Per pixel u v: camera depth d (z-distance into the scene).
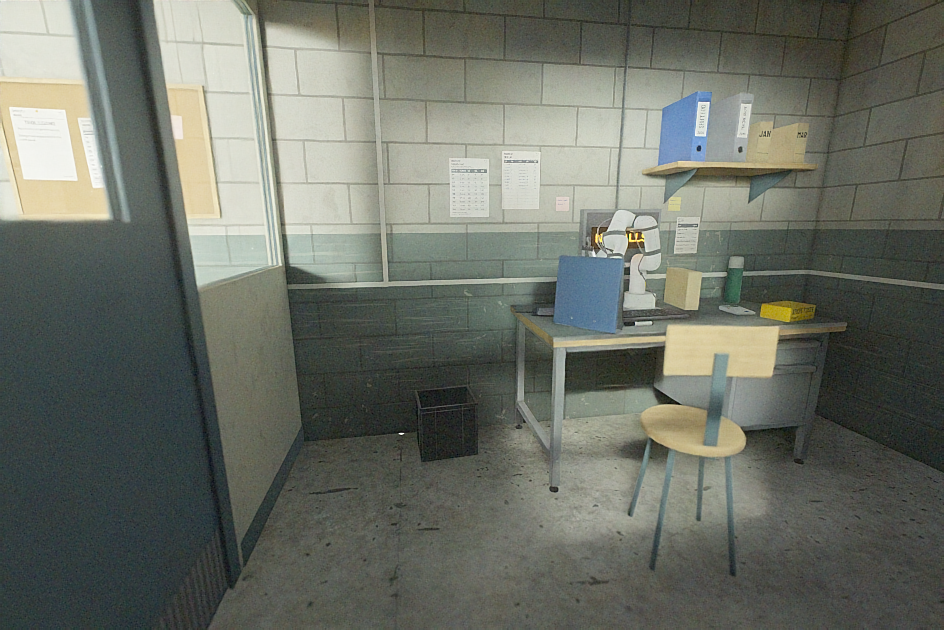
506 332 2.333
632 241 2.231
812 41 2.261
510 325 2.328
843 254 2.357
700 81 2.208
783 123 2.336
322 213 2.043
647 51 2.131
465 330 2.291
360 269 2.130
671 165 2.010
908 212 2.044
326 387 2.233
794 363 1.895
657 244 1.987
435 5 1.930
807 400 1.942
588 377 2.479
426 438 2.043
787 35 2.232
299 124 1.944
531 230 2.232
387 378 2.277
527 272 2.278
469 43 1.988
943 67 1.890
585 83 2.114
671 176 2.242
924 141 1.970
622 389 2.535
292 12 1.845
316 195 2.021
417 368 2.293
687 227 2.375
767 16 2.192
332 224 2.061
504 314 2.308
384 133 2.011
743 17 2.173
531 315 2.028
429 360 2.295
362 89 1.955
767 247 2.488
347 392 2.257
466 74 2.015
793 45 2.249
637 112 2.189
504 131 2.100
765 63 2.245
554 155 2.166
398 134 2.023
